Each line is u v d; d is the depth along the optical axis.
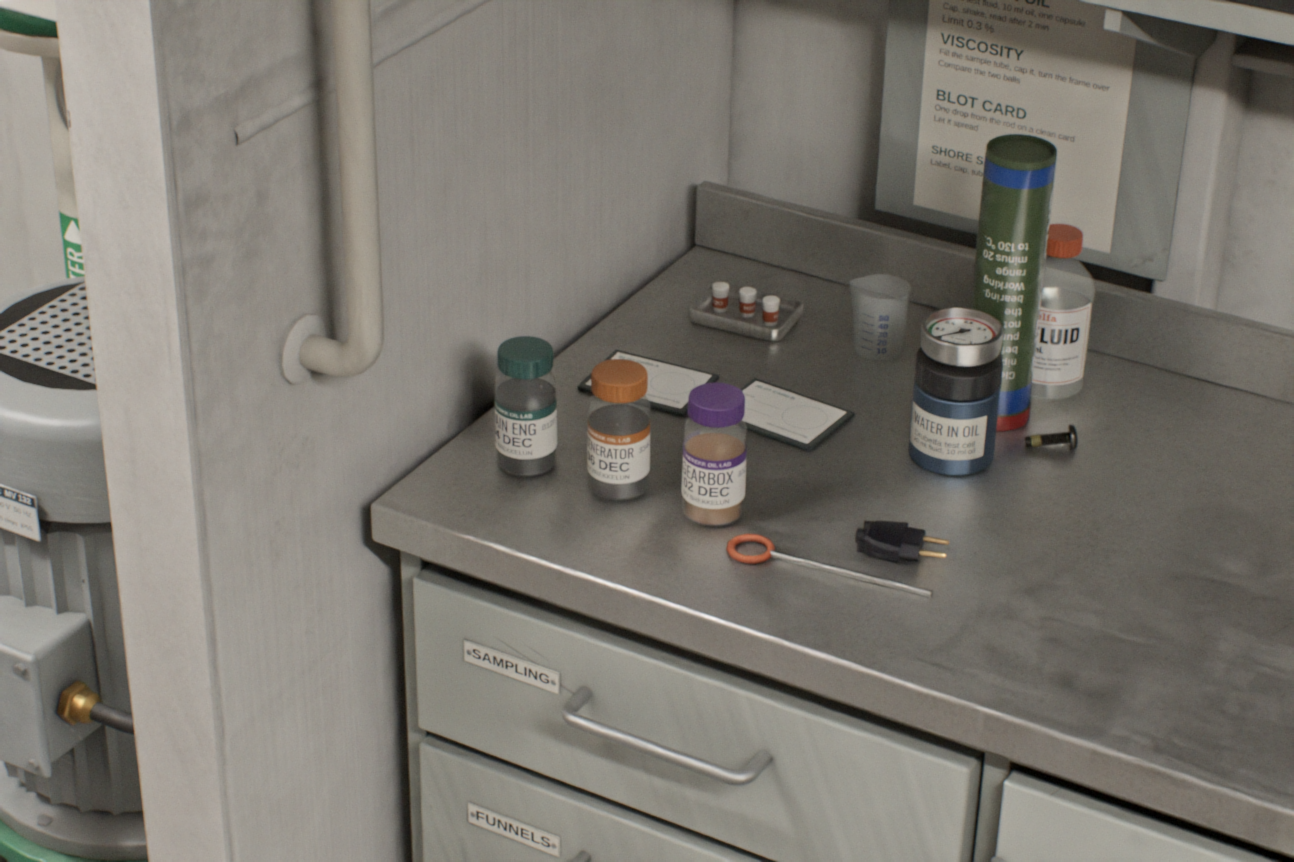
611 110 2.122
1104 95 2.052
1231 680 1.737
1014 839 1.758
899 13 2.112
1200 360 2.085
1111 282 2.215
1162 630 1.786
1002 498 1.931
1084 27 2.034
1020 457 1.983
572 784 1.954
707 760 1.870
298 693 1.934
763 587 1.822
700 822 1.903
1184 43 1.915
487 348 2.047
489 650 1.930
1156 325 2.090
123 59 1.592
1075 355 2.041
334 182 1.787
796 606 1.803
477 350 2.033
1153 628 1.788
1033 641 1.772
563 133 2.060
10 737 2.067
